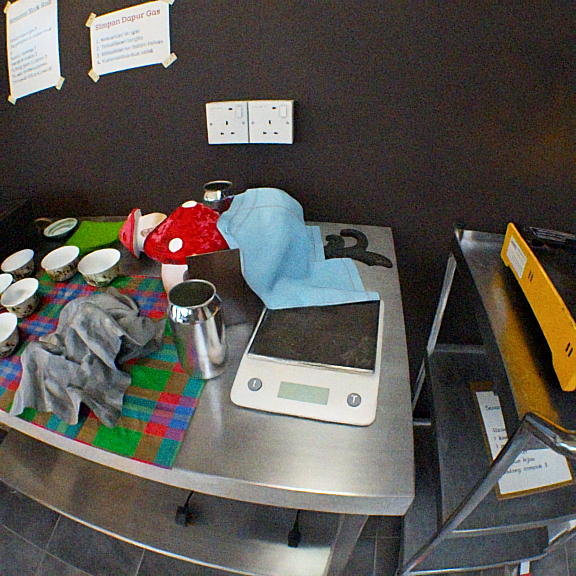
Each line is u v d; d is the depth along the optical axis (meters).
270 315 0.528
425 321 0.966
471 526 0.547
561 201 0.715
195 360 0.446
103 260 0.667
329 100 0.696
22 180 0.885
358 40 0.615
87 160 0.833
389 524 1.012
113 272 0.627
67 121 0.773
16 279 0.636
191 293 0.469
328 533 0.828
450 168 0.734
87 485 0.893
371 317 0.523
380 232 0.802
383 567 0.891
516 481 0.604
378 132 0.719
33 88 0.719
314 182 0.803
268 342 0.485
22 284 0.584
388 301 0.608
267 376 0.455
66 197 0.902
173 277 0.561
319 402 0.428
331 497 0.356
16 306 0.528
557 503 0.543
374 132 0.721
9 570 0.716
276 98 0.708
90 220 0.892
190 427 0.416
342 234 0.781
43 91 0.725
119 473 0.943
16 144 0.818
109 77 0.704
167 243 0.520
